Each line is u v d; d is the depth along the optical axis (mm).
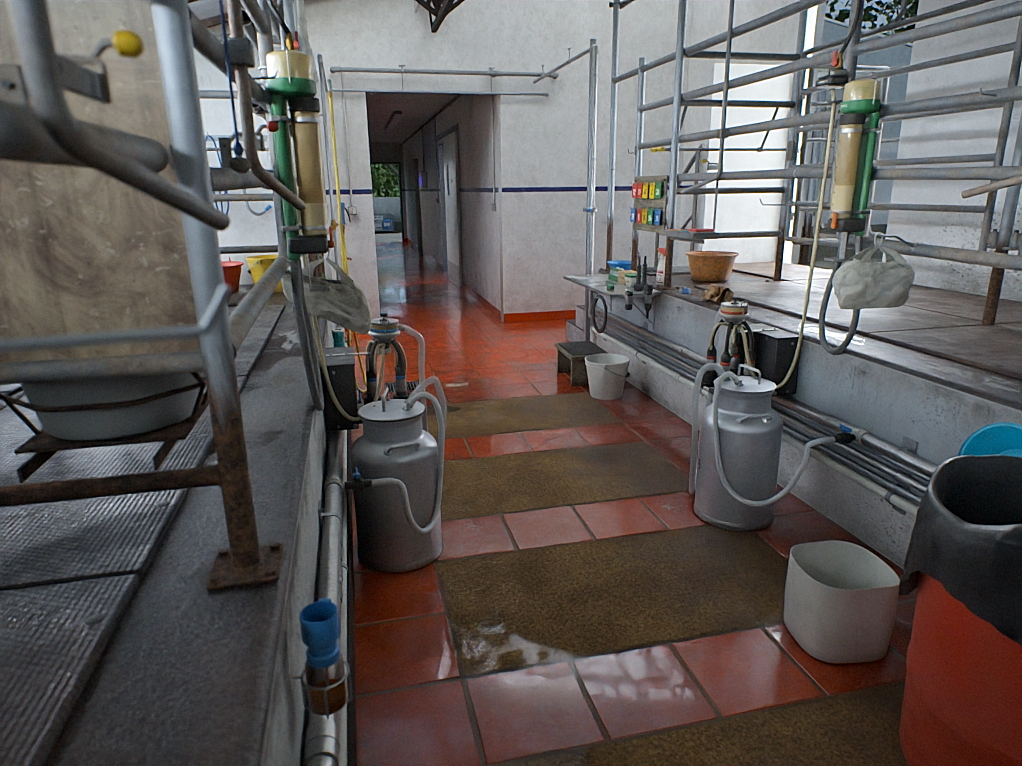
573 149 6877
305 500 1607
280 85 1826
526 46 6505
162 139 996
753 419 2696
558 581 2463
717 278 4634
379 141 17407
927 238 4213
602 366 4452
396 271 11845
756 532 2793
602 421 4139
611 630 2188
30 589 1099
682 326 4074
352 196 6510
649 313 4519
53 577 1132
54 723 820
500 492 3190
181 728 834
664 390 4383
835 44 3839
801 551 2196
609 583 2447
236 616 1052
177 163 979
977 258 2169
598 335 5510
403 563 2521
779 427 2722
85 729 834
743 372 3309
